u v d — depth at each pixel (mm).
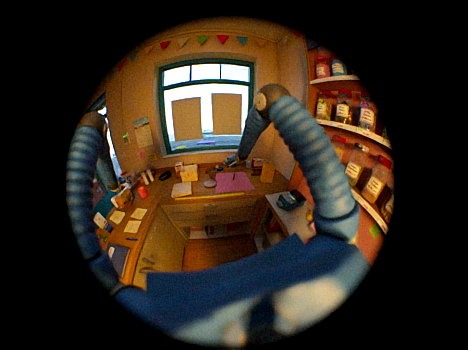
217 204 776
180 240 943
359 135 165
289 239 161
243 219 975
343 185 96
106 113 402
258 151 1243
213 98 902
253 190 803
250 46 392
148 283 69
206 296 73
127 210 506
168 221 780
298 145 153
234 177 955
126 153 856
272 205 671
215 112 1011
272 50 405
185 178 883
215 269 121
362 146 151
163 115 862
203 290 86
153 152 981
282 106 147
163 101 769
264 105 176
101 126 72
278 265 119
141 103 594
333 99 253
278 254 138
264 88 153
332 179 109
